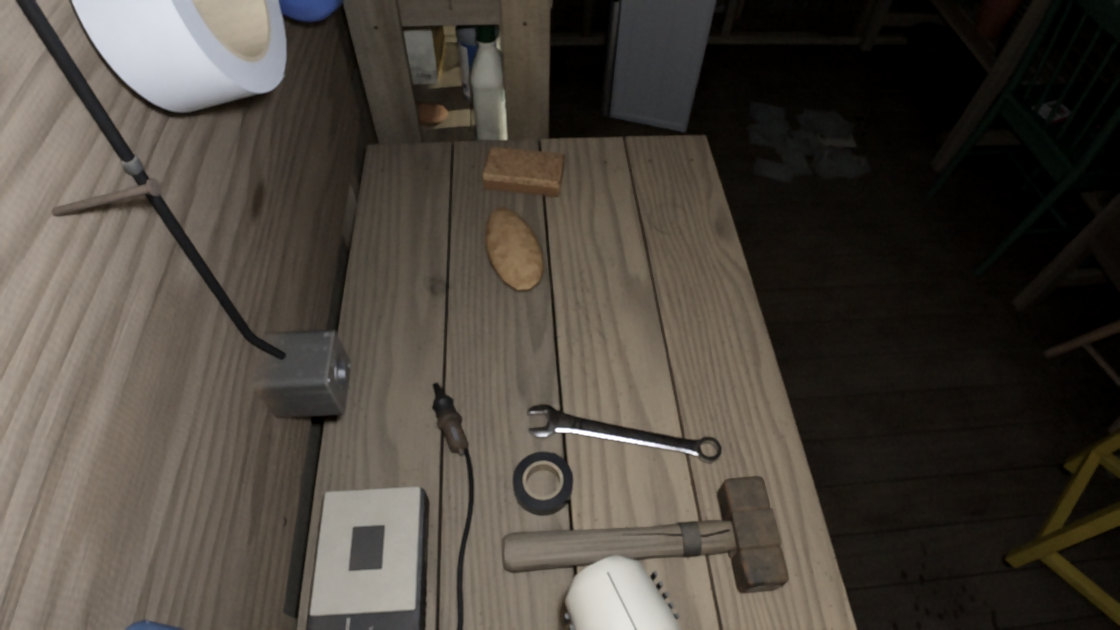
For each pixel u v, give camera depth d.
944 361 1.789
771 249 2.012
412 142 1.040
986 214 2.144
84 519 0.287
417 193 0.891
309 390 0.496
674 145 0.968
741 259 0.840
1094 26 2.106
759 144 2.306
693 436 0.691
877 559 1.463
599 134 2.309
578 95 2.437
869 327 1.849
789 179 2.204
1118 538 1.501
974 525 1.514
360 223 0.855
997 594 1.420
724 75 2.550
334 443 0.672
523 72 0.949
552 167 0.888
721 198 0.905
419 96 1.240
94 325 0.303
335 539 0.570
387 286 0.795
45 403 0.267
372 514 0.584
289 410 0.521
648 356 0.749
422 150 0.943
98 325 0.306
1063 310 1.912
